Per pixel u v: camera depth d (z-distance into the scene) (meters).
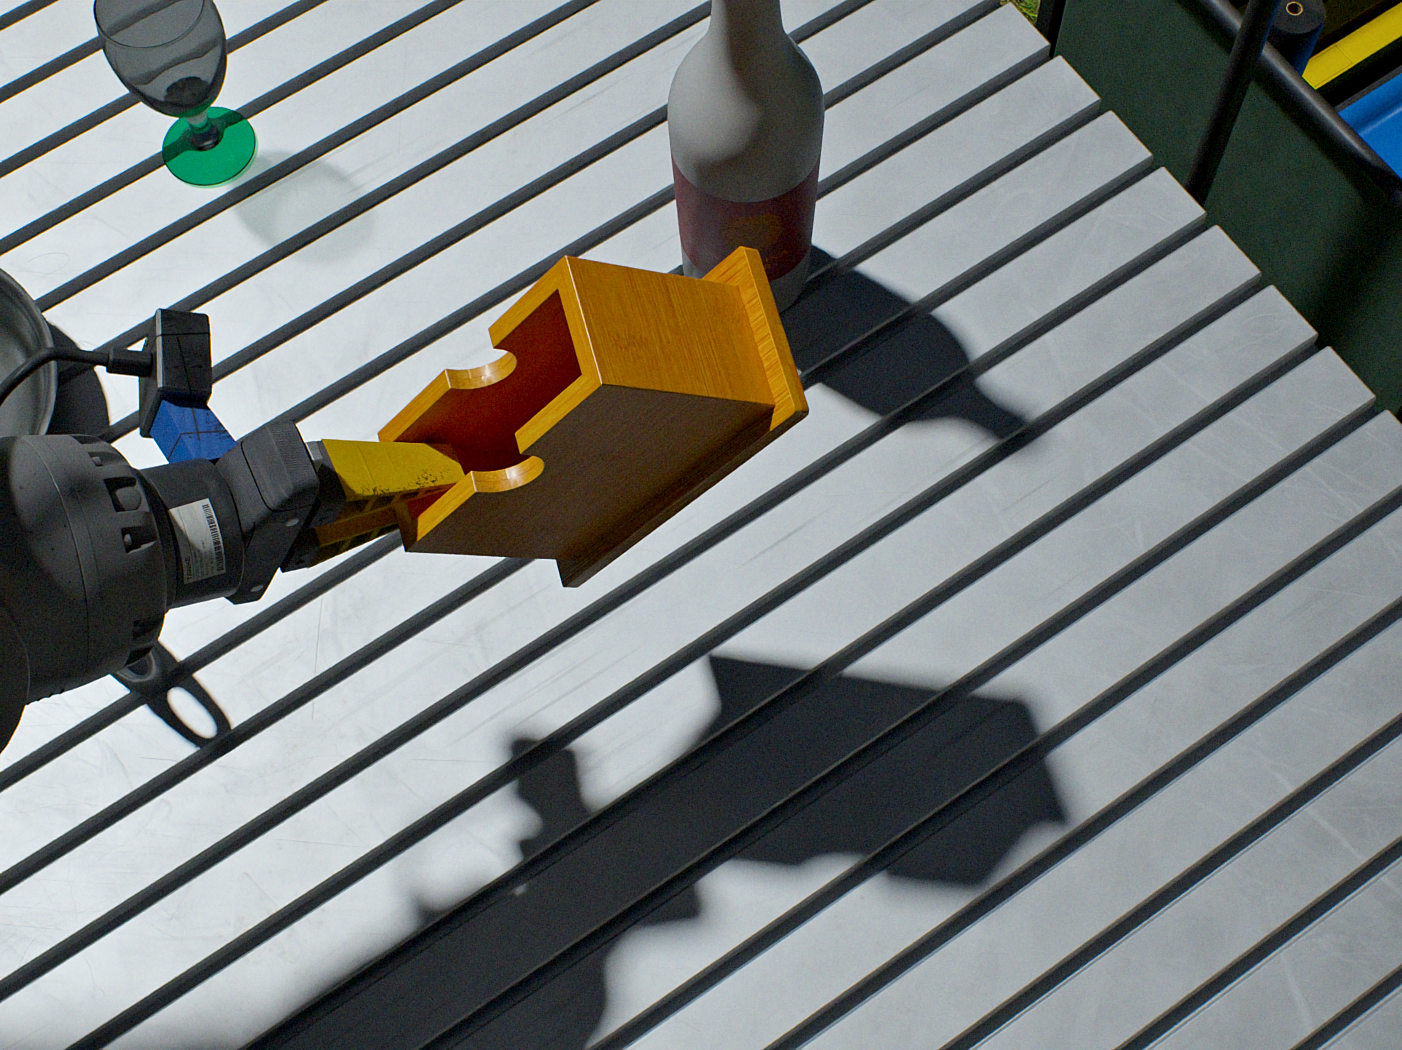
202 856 1.059
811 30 1.273
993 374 1.163
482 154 1.229
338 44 1.264
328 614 1.109
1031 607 1.104
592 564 0.938
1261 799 1.059
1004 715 1.080
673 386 0.815
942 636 1.098
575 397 0.800
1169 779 1.076
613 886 1.046
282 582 1.117
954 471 1.138
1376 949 1.026
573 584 0.953
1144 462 1.152
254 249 1.205
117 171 1.229
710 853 1.057
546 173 1.223
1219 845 1.049
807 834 1.055
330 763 1.075
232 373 1.171
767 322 0.858
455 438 0.912
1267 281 1.813
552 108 1.242
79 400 1.165
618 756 1.074
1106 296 1.182
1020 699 1.083
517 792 1.067
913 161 1.222
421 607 1.110
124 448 1.152
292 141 1.235
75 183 1.226
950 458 1.141
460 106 1.244
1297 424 1.147
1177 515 1.125
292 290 1.193
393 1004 1.023
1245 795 1.060
